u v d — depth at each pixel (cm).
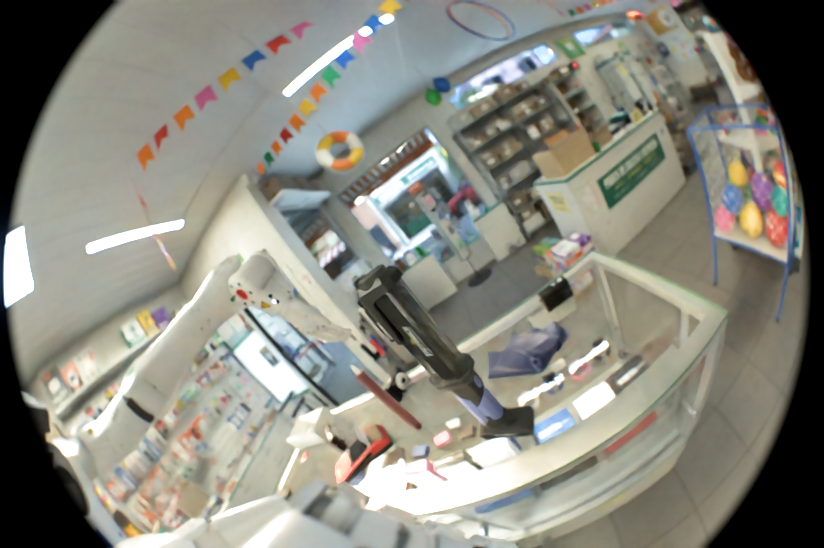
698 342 17.0
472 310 286.1
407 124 331.9
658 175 140.2
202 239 227.5
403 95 289.6
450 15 112.0
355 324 249.3
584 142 146.6
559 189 175.4
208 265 237.5
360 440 48.8
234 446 198.5
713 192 89.2
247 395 257.6
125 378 19.5
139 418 18.0
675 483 26.6
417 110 323.5
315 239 504.5
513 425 30.8
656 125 122.8
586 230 172.1
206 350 232.2
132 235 112.4
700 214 99.1
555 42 247.3
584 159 151.3
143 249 138.8
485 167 307.5
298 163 280.7
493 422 31.4
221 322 38.0
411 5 114.1
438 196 320.3
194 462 132.6
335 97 200.5
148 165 87.6
